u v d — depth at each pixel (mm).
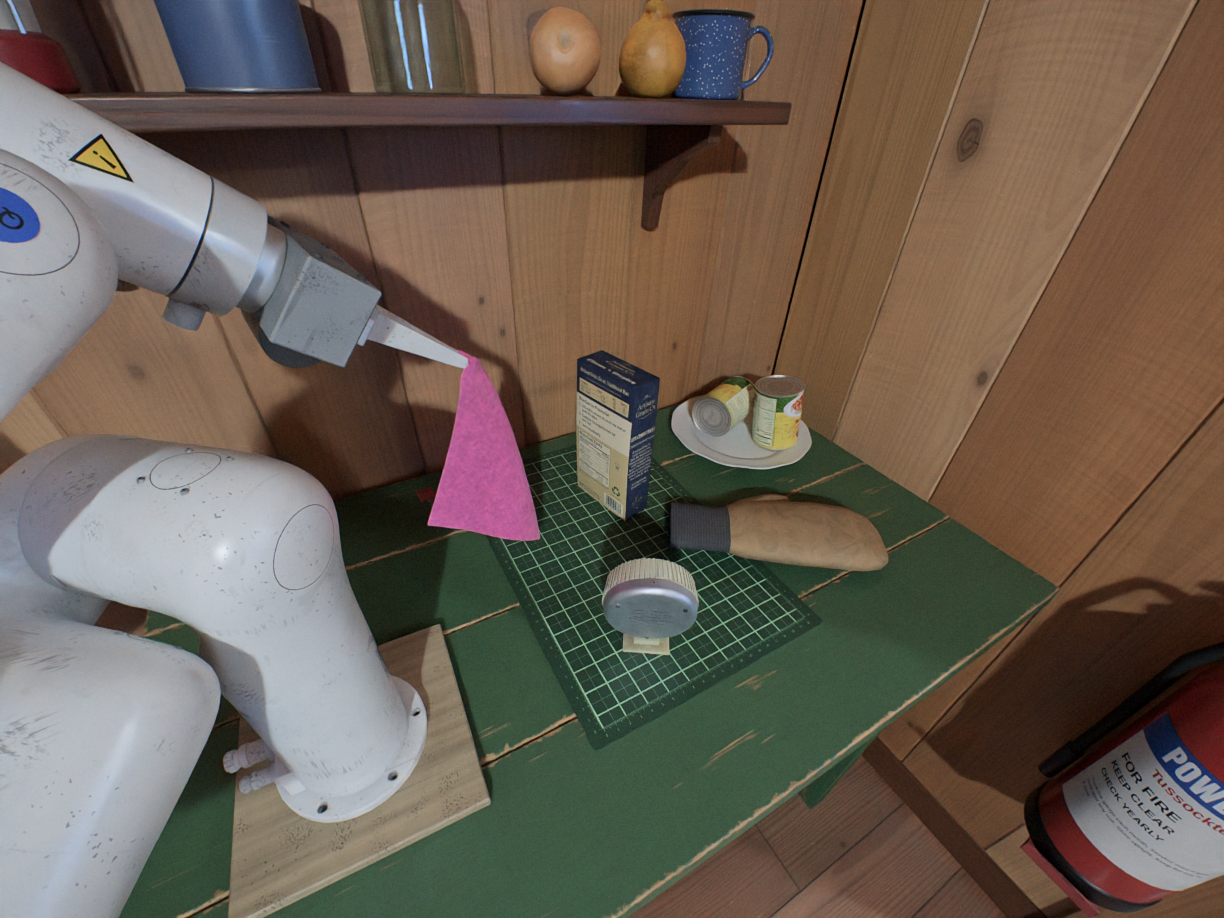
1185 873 540
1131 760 563
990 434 739
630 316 828
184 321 302
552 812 418
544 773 442
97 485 248
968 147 661
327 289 304
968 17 620
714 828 411
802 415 1049
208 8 349
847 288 877
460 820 412
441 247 630
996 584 625
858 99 768
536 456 816
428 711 471
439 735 454
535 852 395
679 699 496
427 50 517
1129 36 507
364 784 407
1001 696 833
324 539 288
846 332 903
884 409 880
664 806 423
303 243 320
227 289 286
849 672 526
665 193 737
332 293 307
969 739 909
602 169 673
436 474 777
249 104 357
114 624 687
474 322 704
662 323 868
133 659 223
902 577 631
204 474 251
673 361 930
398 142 549
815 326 958
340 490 745
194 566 236
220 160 487
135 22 413
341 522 688
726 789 435
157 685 221
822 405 996
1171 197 515
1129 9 502
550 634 552
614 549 656
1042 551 720
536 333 761
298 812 394
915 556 661
